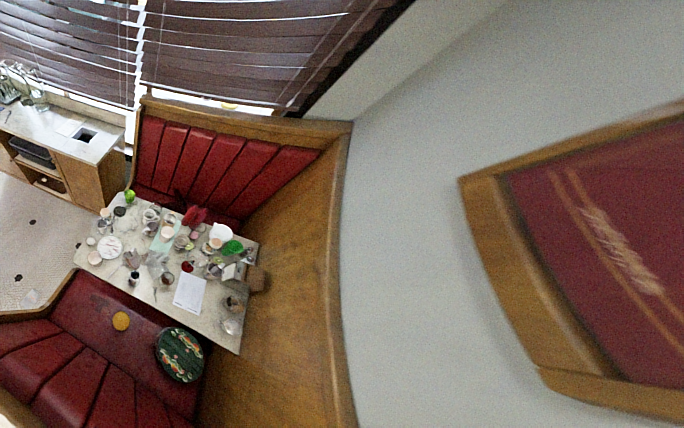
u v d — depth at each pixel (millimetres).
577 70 511
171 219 1108
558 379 336
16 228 2056
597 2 566
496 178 468
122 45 1077
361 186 709
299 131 951
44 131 1409
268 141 1040
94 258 1048
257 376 695
